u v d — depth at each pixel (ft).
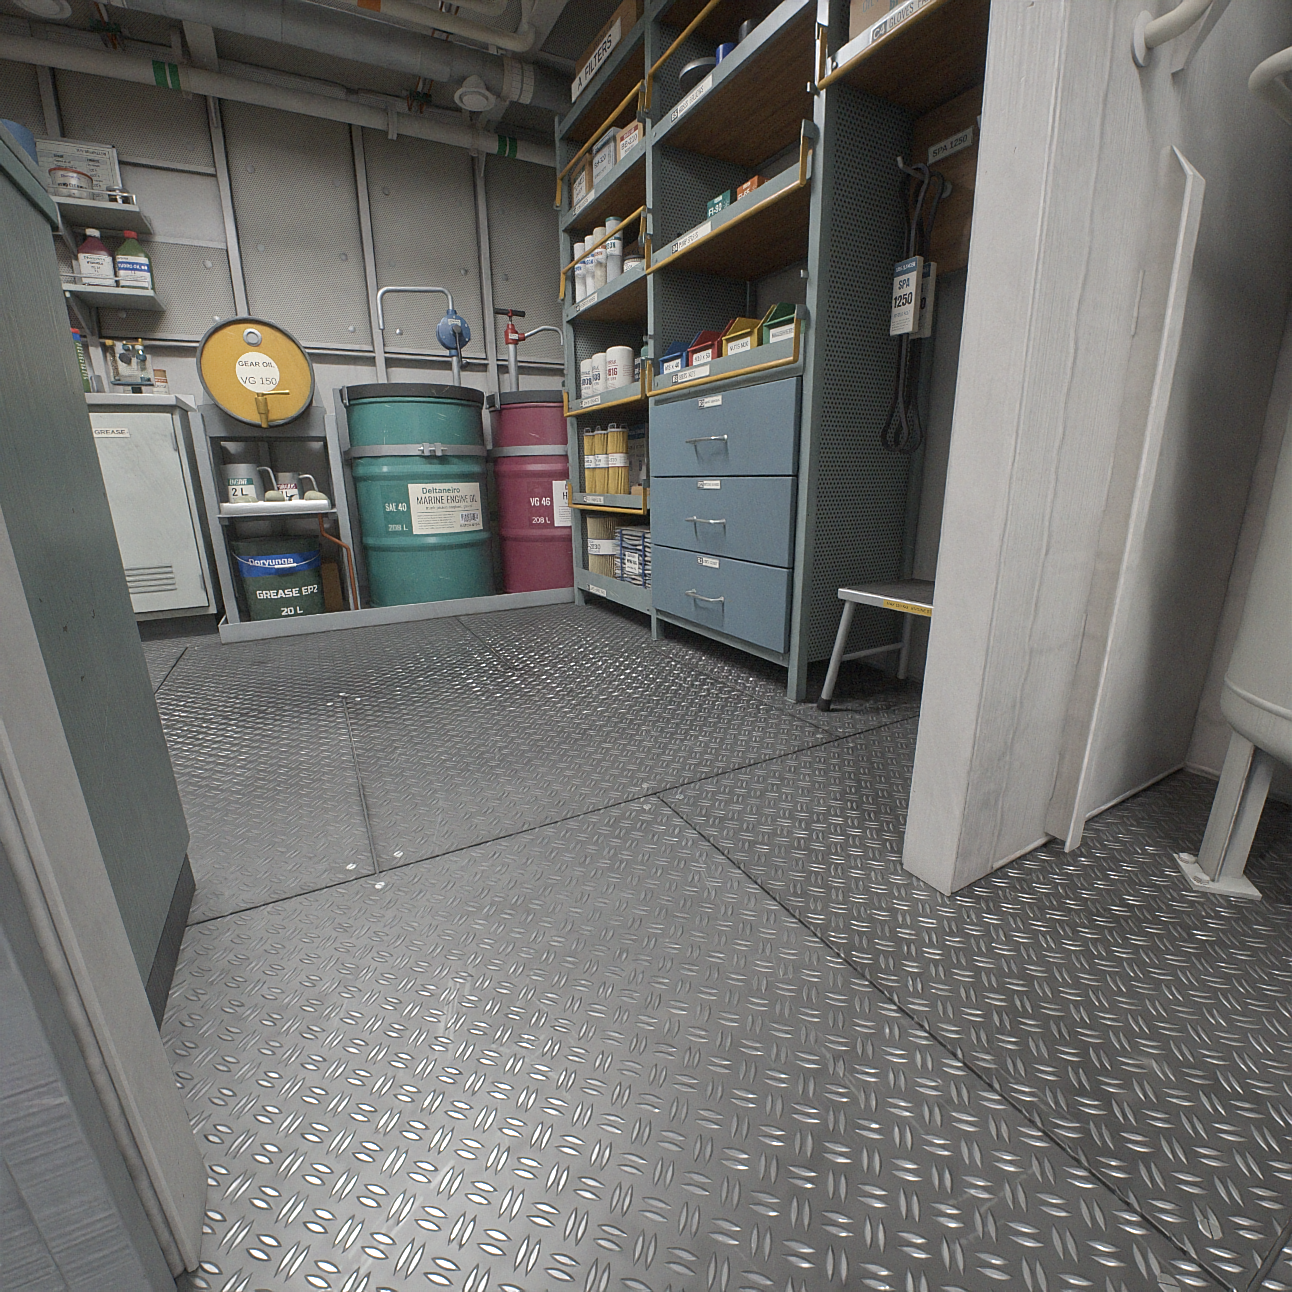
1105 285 2.296
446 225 9.523
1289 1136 1.696
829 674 4.940
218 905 2.786
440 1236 1.532
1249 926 2.531
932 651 2.676
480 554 8.966
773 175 6.333
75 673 1.935
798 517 4.848
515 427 8.950
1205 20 2.057
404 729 4.775
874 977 2.345
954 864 2.741
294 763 4.214
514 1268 1.466
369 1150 1.741
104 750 2.074
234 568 8.935
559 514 9.227
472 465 8.606
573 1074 1.976
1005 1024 2.120
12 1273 1.139
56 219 2.273
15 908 1.033
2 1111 1.041
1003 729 2.667
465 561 8.737
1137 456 2.521
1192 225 2.216
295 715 5.085
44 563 1.827
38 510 1.837
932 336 4.991
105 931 1.315
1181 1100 1.823
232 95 7.357
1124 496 2.586
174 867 2.633
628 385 6.944
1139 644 3.152
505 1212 1.587
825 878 2.938
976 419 2.347
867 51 3.584
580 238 8.087
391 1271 1.457
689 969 2.405
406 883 2.942
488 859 3.126
